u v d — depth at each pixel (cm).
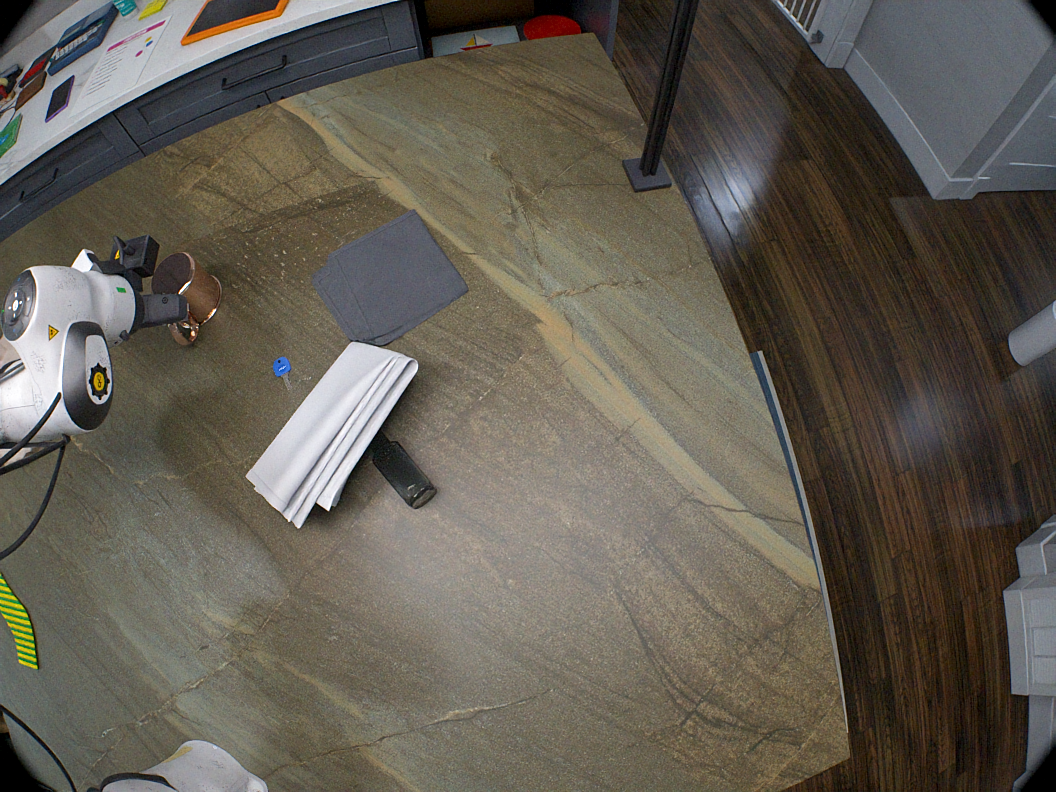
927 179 180.5
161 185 86.5
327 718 60.7
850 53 194.2
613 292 77.6
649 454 70.9
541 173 83.9
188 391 74.0
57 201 101.7
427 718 61.1
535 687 62.4
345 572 66.7
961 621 133.0
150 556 66.6
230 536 67.8
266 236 81.6
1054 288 170.3
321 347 75.7
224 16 85.6
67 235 84.6
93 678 59.9
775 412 155.0
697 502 69.0
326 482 61.8
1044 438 150.2
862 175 182.8
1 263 84.1
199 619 64.2
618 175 83.8
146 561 66.3
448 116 88.1
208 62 86.4
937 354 160.5
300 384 74.1
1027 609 120.8
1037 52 94.9
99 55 89.7
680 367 74.3
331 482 62.5
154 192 86.0
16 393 40.4
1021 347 154.2
